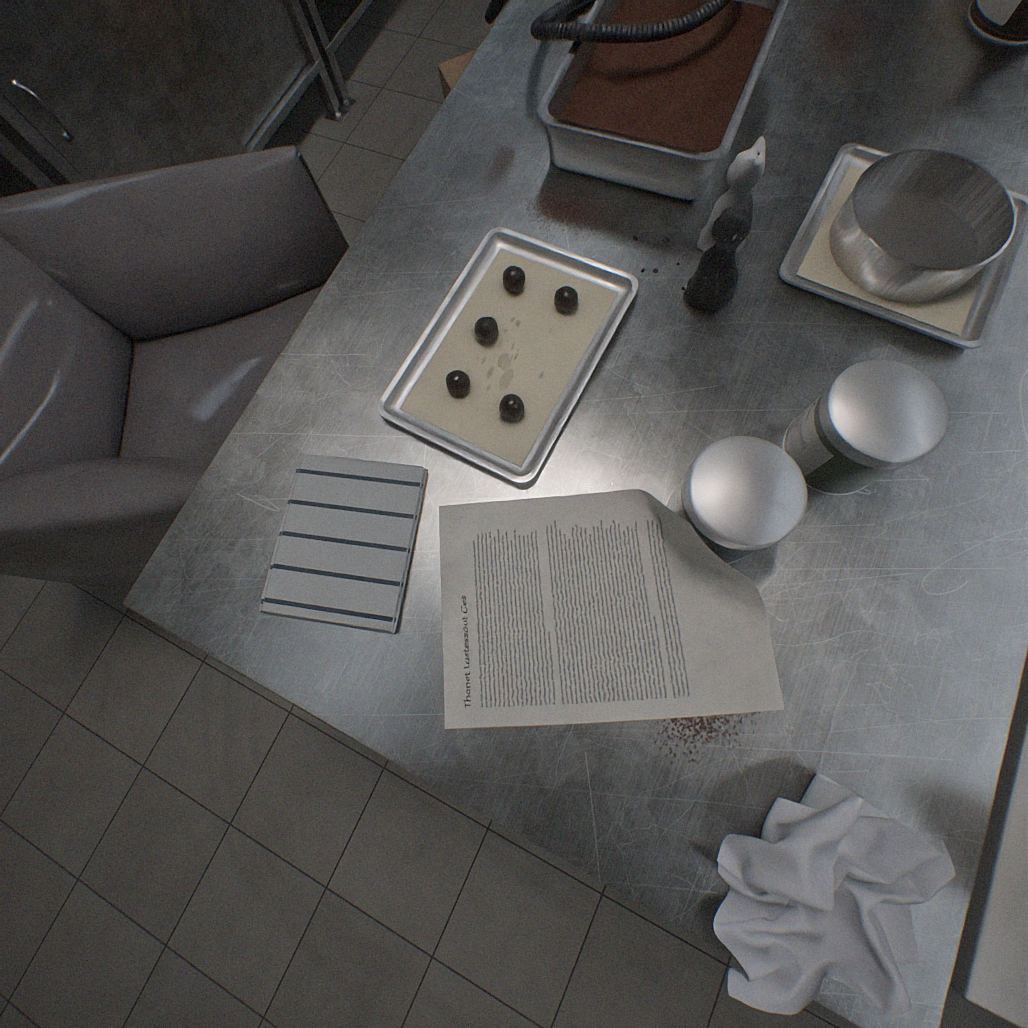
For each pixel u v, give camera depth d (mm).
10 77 1078
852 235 509
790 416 503
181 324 1098
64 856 1295
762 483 396
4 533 762
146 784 1326
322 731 1323
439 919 1182
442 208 616
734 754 426
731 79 591
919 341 512
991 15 601
